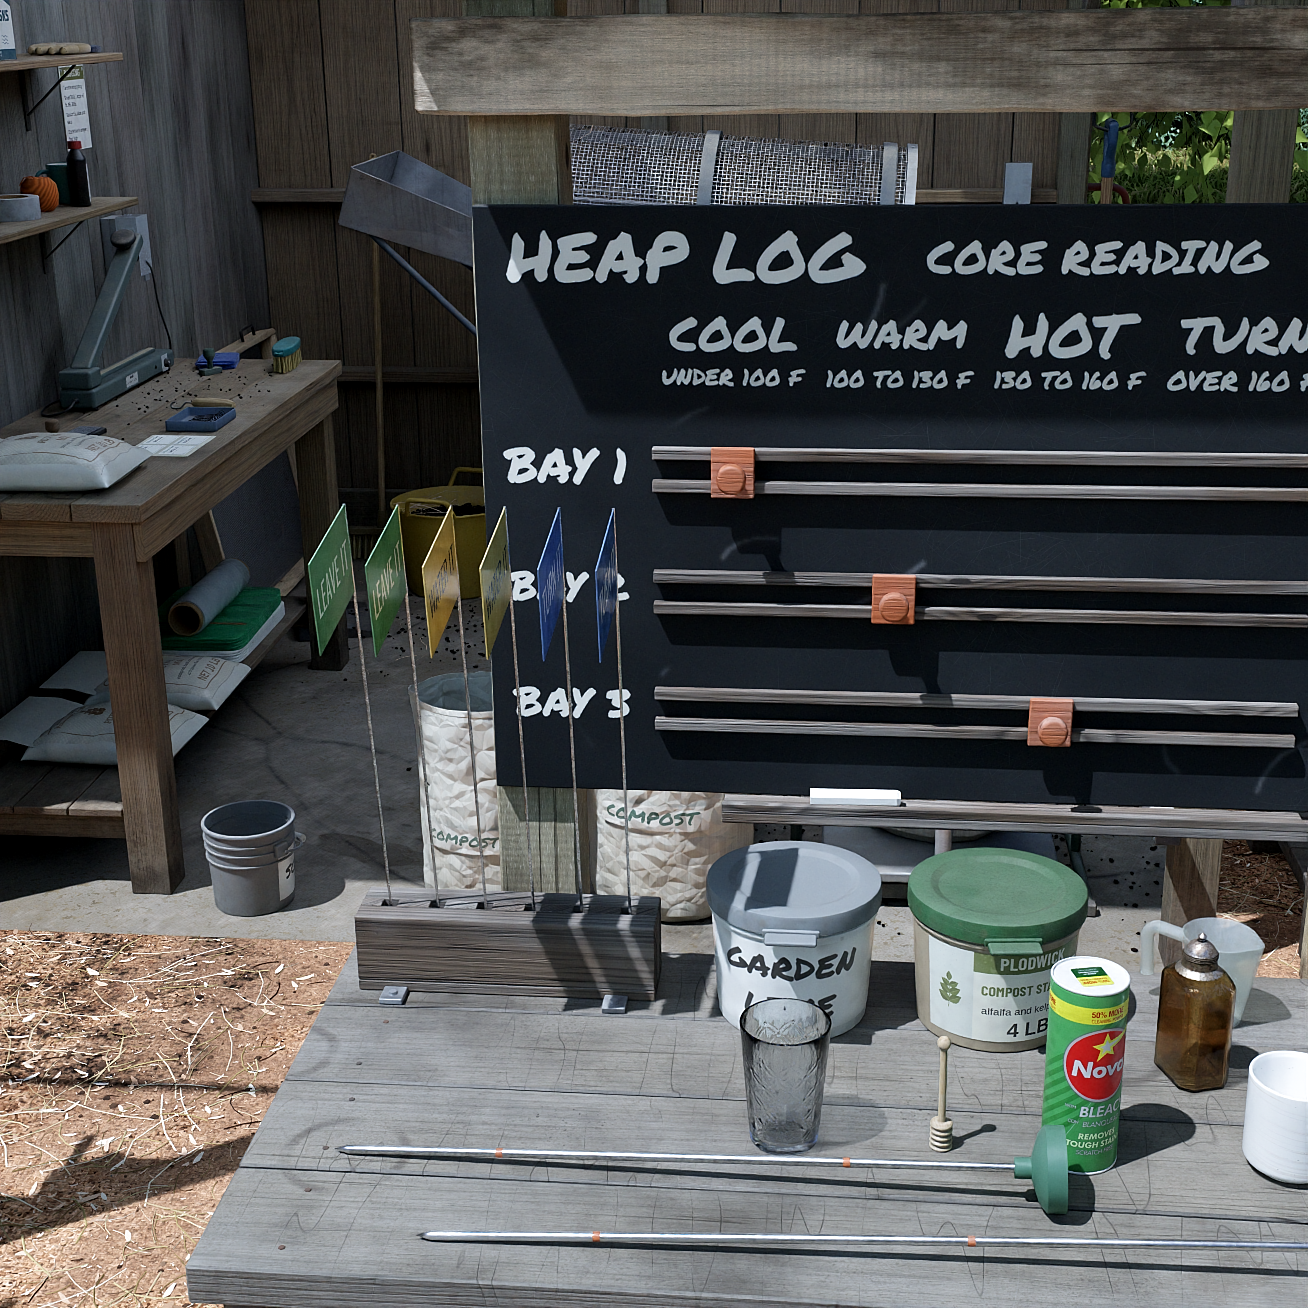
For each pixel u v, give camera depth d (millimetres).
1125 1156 1663
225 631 4908
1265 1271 1516
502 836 2082
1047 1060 1632
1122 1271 1516
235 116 6087
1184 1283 1502
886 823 1960
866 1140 1688
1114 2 13025
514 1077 1791
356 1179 1641
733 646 1965
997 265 1808
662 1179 1636
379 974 1943
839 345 1849
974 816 1948
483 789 3793
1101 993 1578
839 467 1890
